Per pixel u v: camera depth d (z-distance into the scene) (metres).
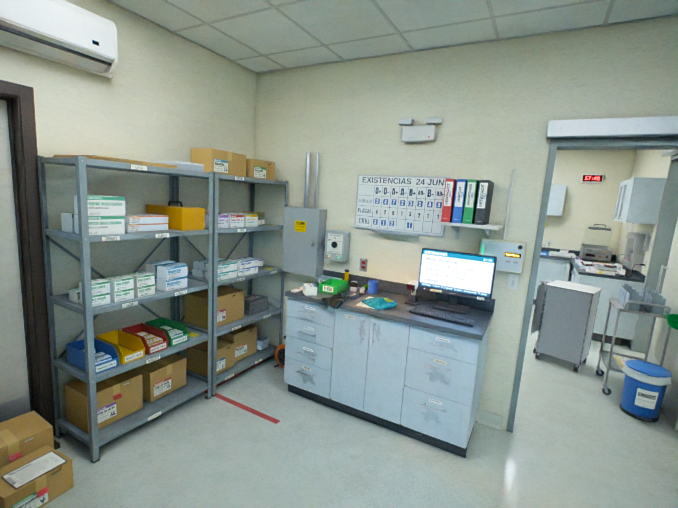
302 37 2.709
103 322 2.607
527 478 2.313
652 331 3.597
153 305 2.936
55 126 2.199
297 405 2.952
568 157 6.642
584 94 2.340
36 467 1.920
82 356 2.213
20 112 2.042
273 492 2.076
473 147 2.695
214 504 1.971
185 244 3.124
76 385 2.351
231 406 2.879
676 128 2.073
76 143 2.307
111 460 2.236
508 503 2.106
